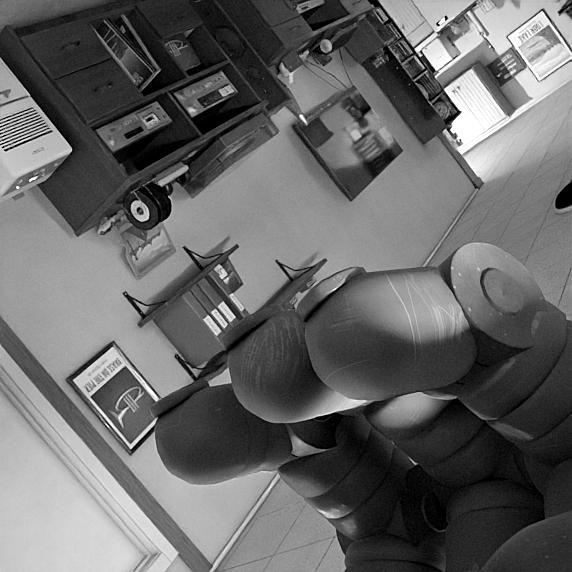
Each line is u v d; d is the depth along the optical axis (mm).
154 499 2996
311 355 104
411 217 5401
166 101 3391
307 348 115
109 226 3255
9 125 2789
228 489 3284
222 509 3217
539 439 112
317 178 4806
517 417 110
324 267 4447
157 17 3517
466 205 6049
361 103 5367
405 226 5288
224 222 4026
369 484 140
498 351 106
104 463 2917
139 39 3424
